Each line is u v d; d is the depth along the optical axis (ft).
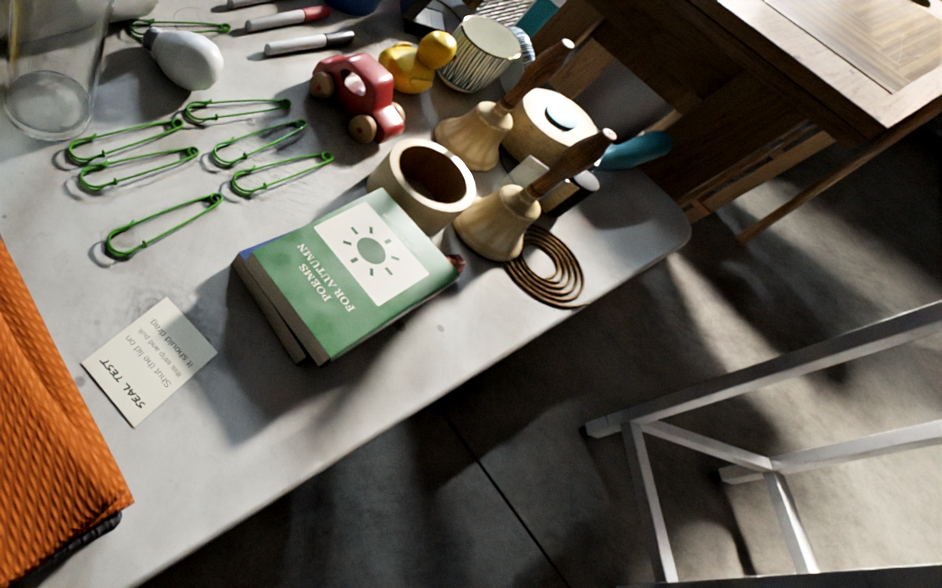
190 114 2.161
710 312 5.687
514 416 4.633
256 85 2.367
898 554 4.670
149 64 2.305
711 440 4.347
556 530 4.204
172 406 1.594
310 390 1.701
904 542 4.741
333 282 1.742
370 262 1.810
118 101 2.164
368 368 1.779
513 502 4.251
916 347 6.019
